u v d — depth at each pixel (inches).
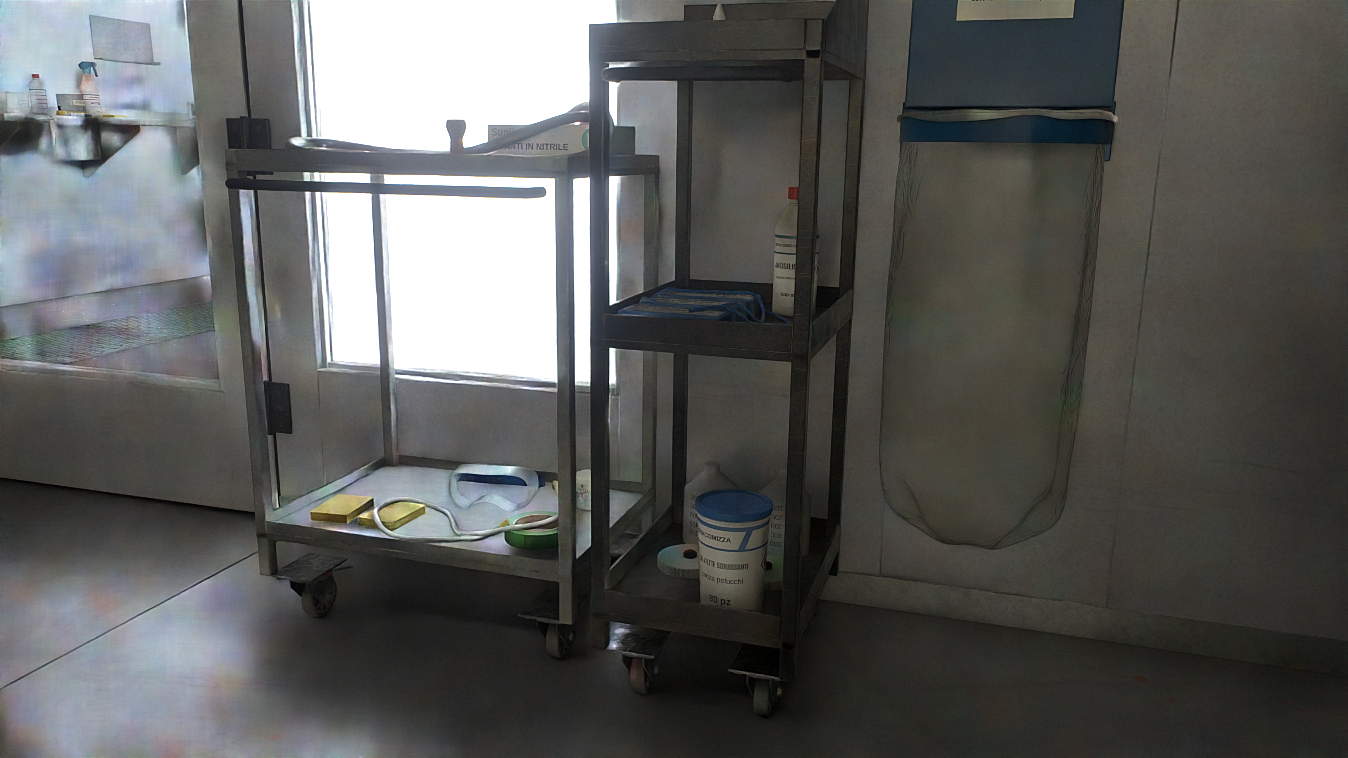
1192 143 61.86
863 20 60.18
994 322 67.49
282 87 79.93
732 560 56.38
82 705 60.01
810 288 50.83
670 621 57.13
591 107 52.25
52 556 81.10
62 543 83.69
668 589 61.49
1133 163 63.05
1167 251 63.50
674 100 70.81
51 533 85.76
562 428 59.30
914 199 67.38
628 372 76.16
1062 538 69.11
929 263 67.95
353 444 85.03
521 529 65.85
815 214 50.20
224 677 63.24
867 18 61.67
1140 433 66.21
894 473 71.66
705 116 70.40
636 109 71.76
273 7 78.69
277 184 59.21
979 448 69.52
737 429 74.50
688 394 75.09
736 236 71.51
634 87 71.47
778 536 70.08
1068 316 66.03
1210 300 63.36
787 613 54.88
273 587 75.94
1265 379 63.37
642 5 70.11
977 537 70.84
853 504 73.04
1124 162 63.18
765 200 70.36
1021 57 62.69
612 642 59.88
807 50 48.46
